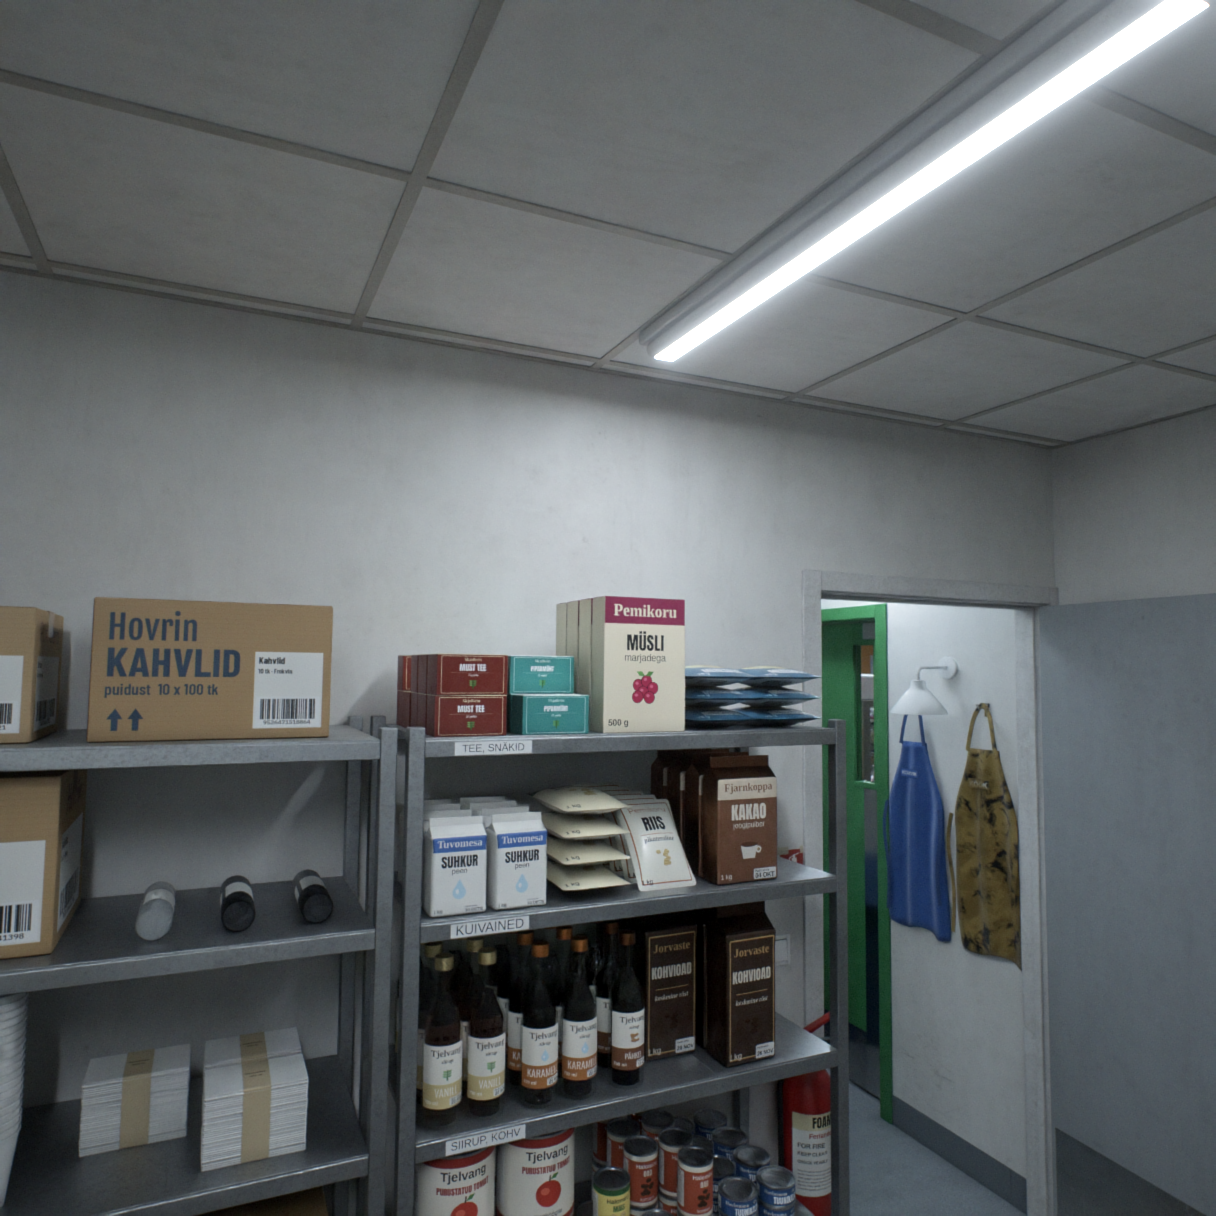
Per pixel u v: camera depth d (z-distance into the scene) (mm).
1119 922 2553
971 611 3232
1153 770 2473
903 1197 3007
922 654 3447
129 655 1422
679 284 1727
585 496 2193
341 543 1931
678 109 1188
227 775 1805
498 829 1635
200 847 1776
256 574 1852
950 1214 2915
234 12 1020
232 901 1471
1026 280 1693
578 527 2179
